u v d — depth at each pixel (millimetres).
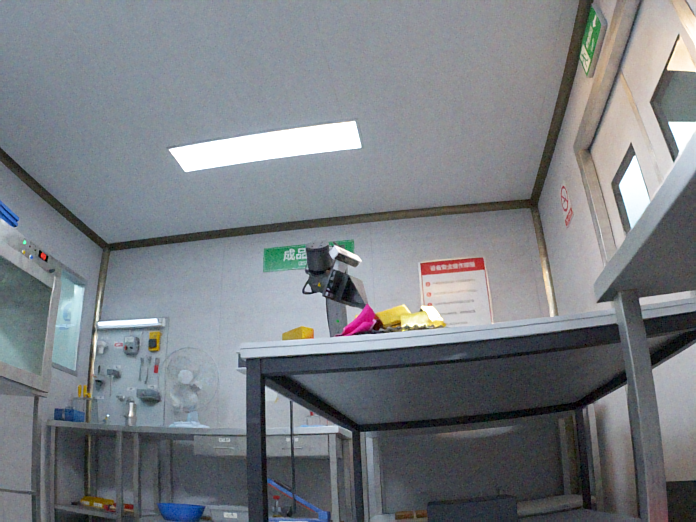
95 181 3293
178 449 3467
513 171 3521
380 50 2454
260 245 4038
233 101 2725
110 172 3217
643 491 727
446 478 3213
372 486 3245
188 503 3300
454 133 3111
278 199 3720
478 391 1700
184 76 2498
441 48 2452
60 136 2792
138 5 2018
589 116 2430
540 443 3224
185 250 4103
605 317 1043
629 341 817
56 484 2890
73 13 1972
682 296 1751
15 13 1870
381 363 1078
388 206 3901
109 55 2271
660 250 699
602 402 2599
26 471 2732
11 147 2800
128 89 2524
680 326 1018
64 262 3571
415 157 3333
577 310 3032
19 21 1922
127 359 3753
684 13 1310
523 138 3169
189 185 3461
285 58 2462
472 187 3700
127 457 3470
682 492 1683
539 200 3782
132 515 2888
